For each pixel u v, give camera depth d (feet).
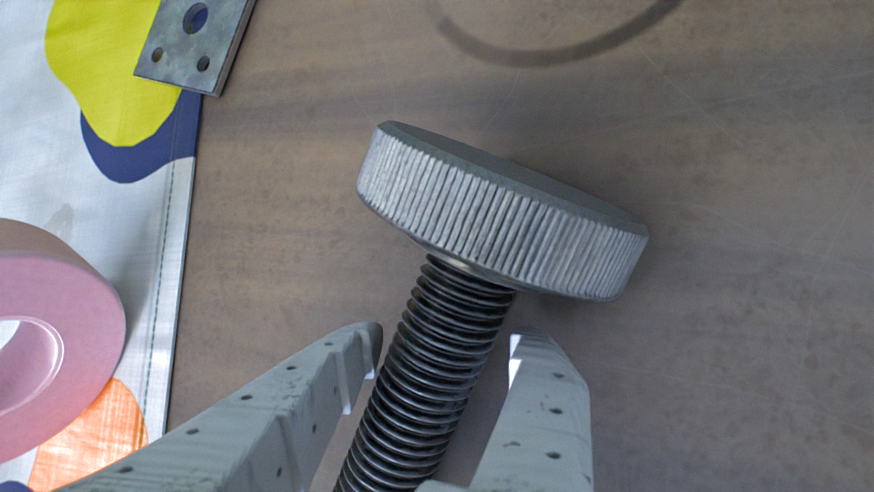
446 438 0.350
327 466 0.448
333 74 0.523
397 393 0.335
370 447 0.346
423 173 0.258
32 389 0.512
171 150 0.600
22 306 0.468
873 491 0.297
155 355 0.553
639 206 0.378
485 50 0.454
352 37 0.521
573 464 0.229
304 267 0.496
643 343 0.361
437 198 0.255
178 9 0.620
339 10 0.535
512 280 0.254
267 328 0.502
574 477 0.222
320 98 0.525
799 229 0.334
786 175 0.342
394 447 0.339
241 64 0.583
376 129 0.300
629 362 0.363
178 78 0.598
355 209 0.483
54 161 0.697
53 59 0.744
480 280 0.314
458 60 0.464
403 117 0.478
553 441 0.243
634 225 0.274
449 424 0.349
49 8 0.774
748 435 0.327
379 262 0.462
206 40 0.591
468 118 0.450
